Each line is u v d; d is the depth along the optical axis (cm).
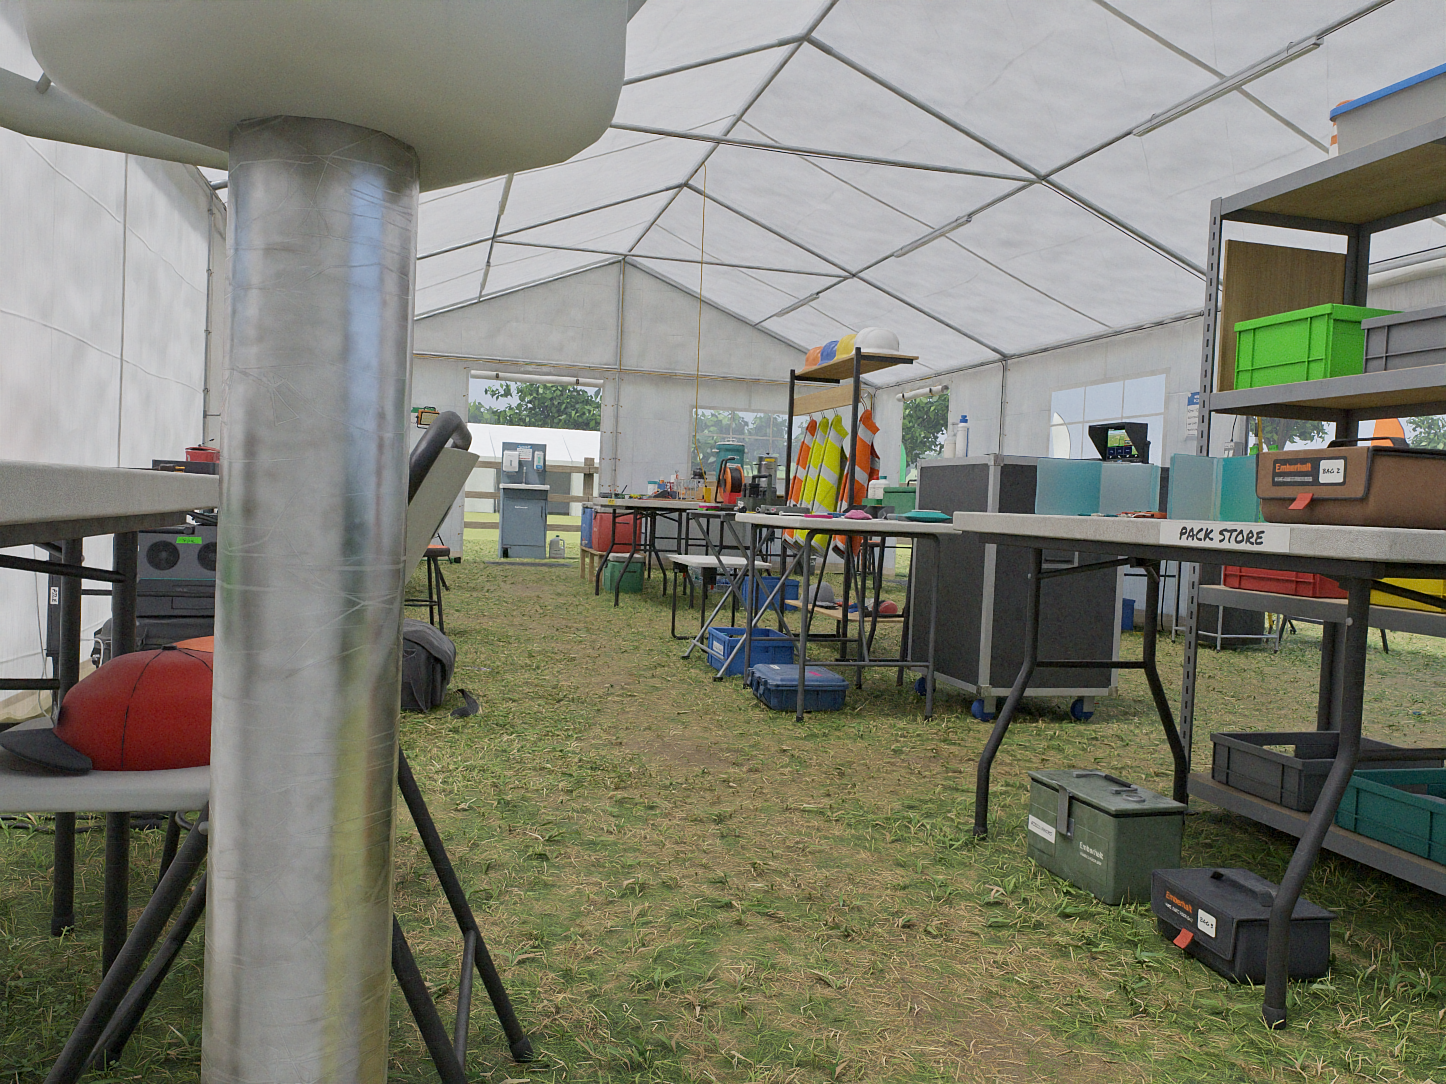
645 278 1198.0
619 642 565.0
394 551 15.8
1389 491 151.0
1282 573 253.3
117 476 99.5
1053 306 834.3
